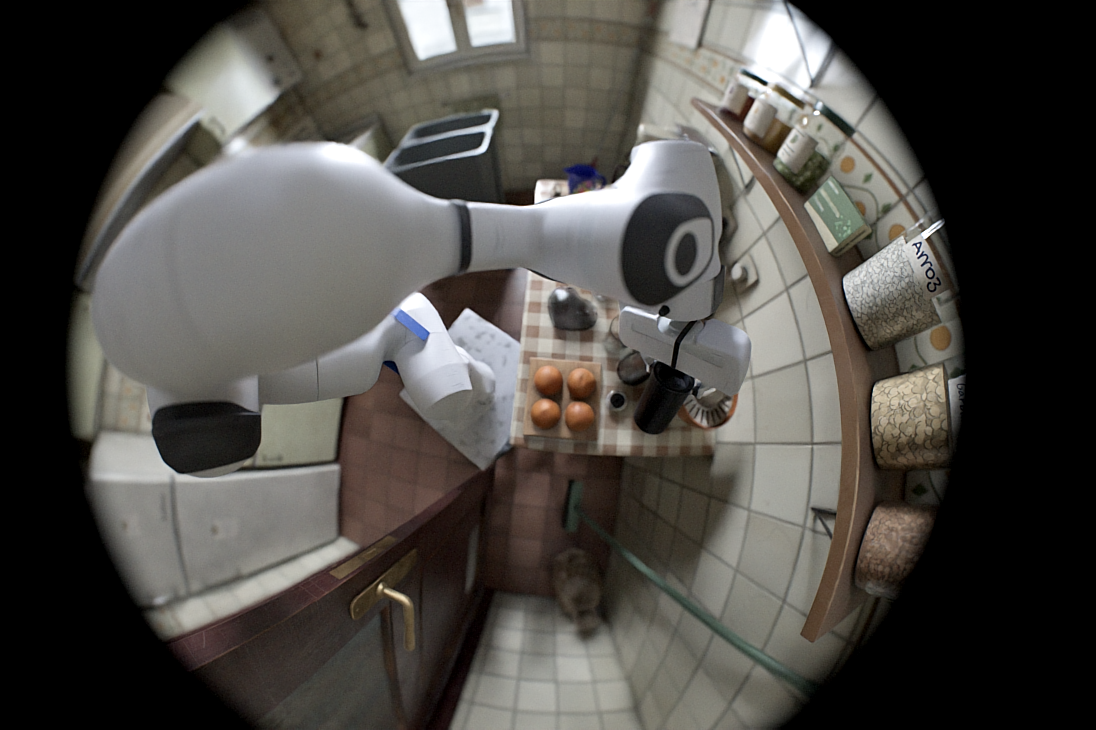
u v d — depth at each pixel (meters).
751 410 0.374
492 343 0.755
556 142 1.294
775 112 0.107
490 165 0.888
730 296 0.462
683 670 0.221
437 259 0.160
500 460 1.248
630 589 0.686
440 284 1.593
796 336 0.260
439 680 0.353
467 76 0.842
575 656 0.543
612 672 0.427
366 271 0.079
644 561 0.670
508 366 0.730
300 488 0.910
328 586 0.157
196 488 0.349
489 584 1.046
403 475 1.271
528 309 0.632
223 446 0.086
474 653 0.545
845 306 0.098
